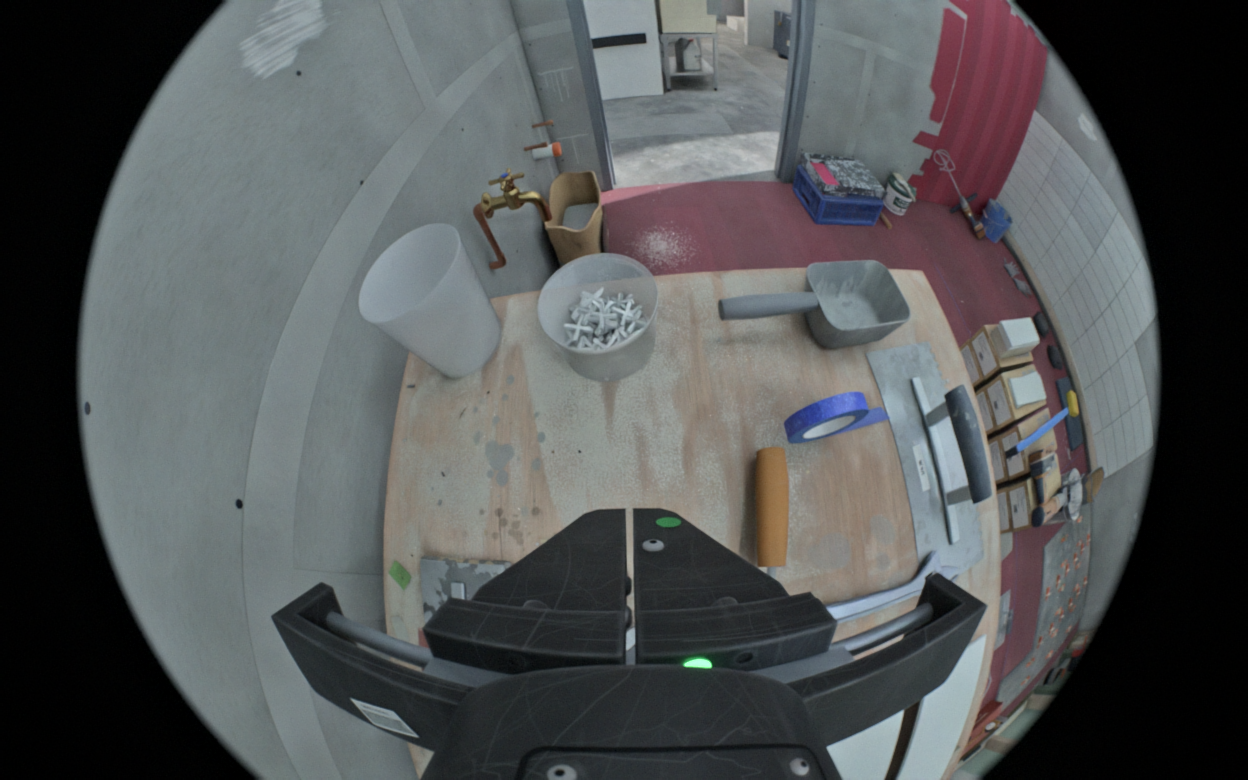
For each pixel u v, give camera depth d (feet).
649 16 5.349
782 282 1.269
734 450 1.028
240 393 0.586
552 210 4.062
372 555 1.051
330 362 1.009
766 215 4.932
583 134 4.553
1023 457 1.847
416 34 1.149
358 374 1.166
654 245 4.849
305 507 0.783
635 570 0.266
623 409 1.131
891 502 0.864
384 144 1.204
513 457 1.103
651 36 5.890
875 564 0.791
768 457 0.917
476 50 1.956
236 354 0.575
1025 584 1.701
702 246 4.751
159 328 0.267
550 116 4.215
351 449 1.076
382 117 1.133
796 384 1.089
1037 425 1.884
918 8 1.395
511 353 1.275
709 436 1.058
